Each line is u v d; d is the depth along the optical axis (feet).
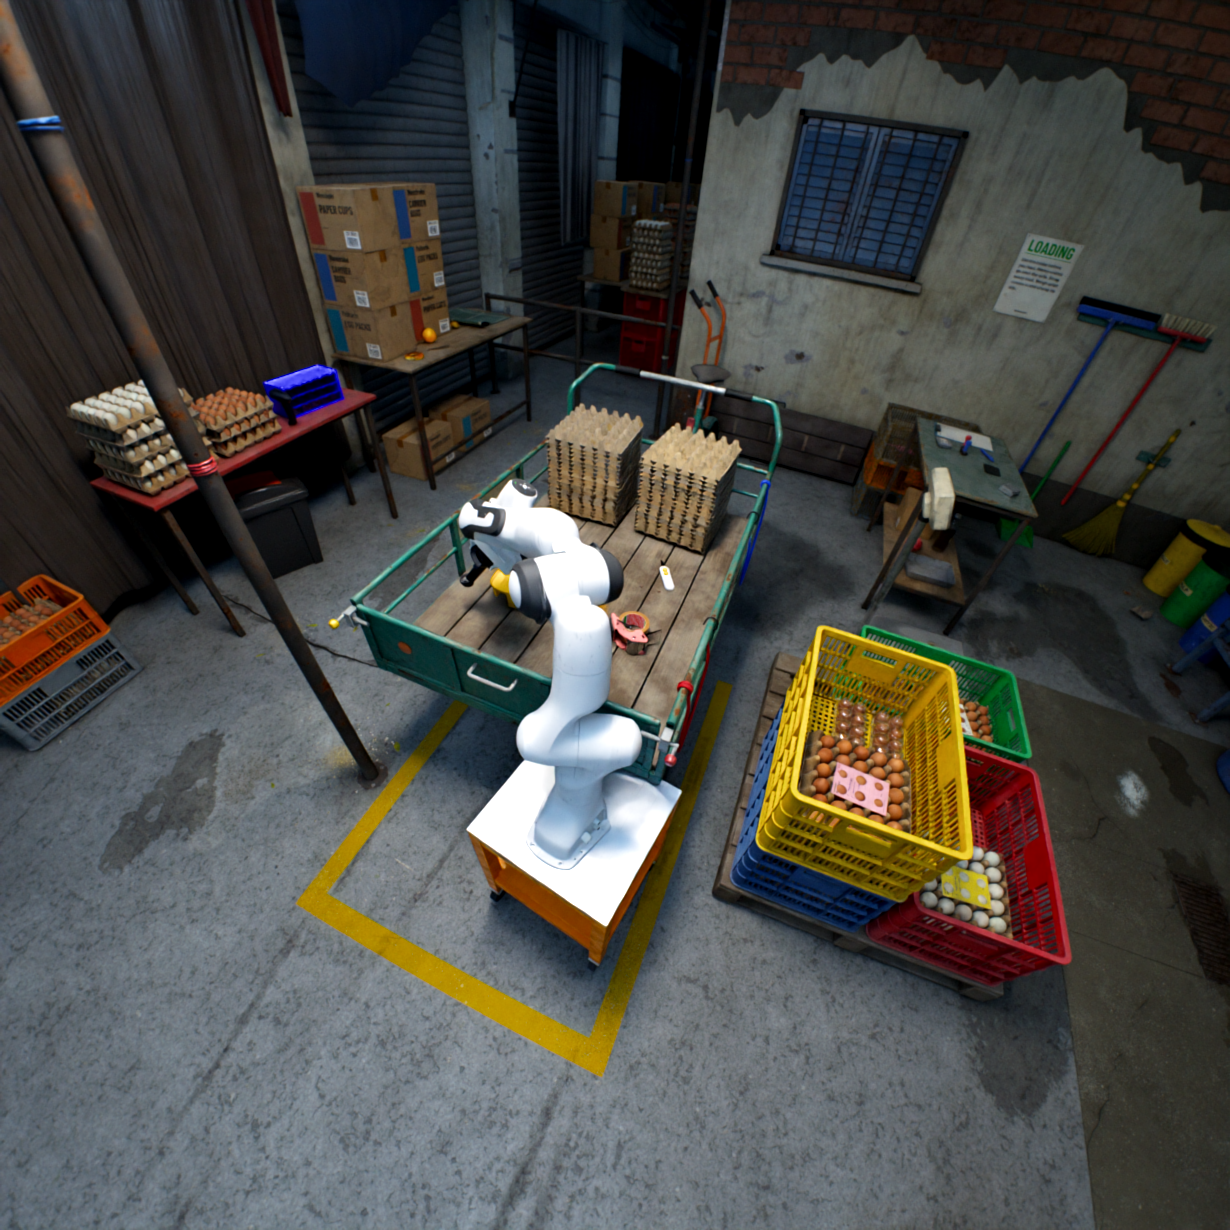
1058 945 3.900
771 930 5.128
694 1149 3.850
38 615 5.859
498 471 11.409
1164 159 6.875
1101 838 6.038
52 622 5.547
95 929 4.512
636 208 16.475
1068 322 8.731
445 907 5.051
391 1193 3.503
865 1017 4.598
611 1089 4.107
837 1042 4.444
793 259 9.716
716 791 6.234
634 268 14.542
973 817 5.671
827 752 4.390
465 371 14.456
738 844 5.297
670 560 6.258
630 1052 4.309
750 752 6.463
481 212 12.492
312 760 6.073
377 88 7.510
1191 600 9.063
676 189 19.066
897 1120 4.035
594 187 14.326
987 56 6.954
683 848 5.696
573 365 16.981
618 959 4.845
